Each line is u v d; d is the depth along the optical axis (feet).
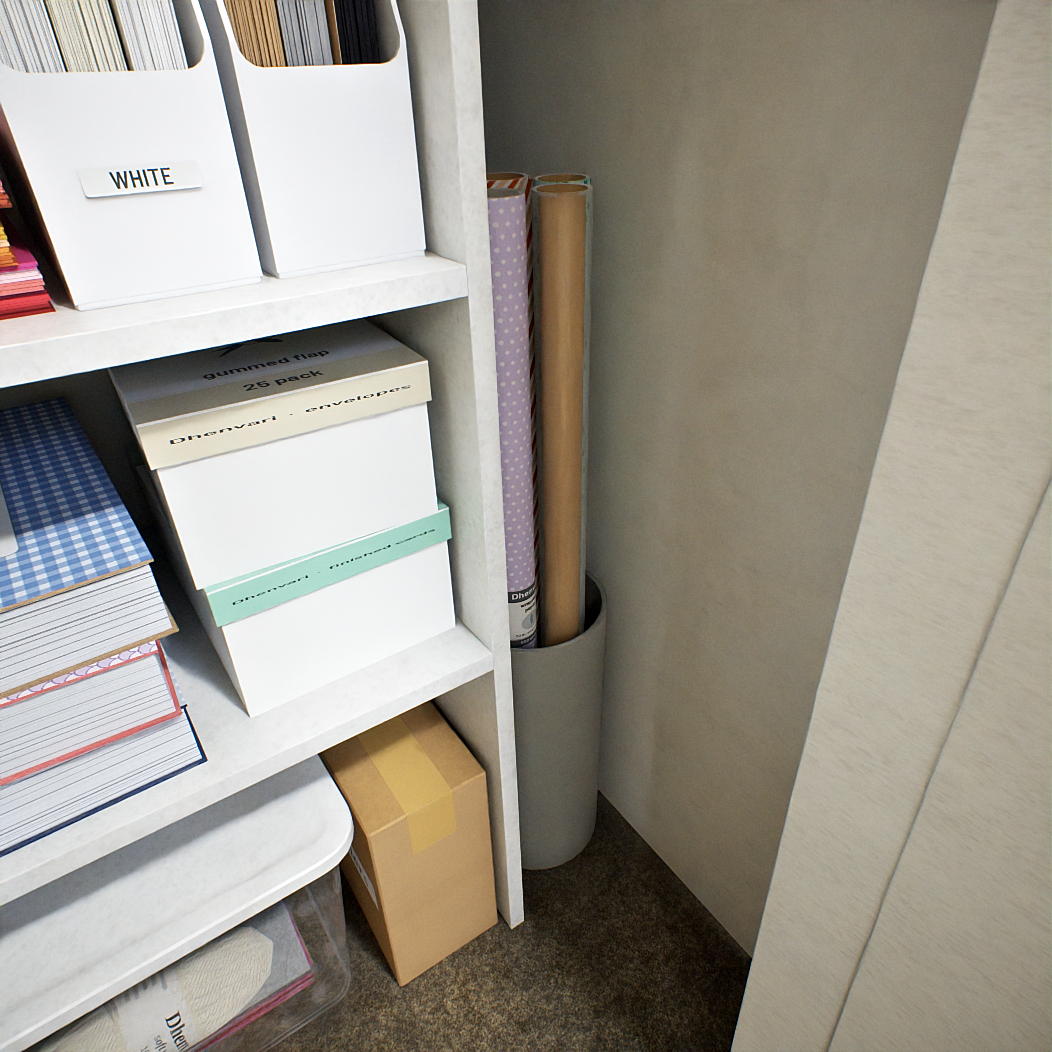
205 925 1.959
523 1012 2.597
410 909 2.497
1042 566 0.965
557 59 2.072
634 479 2.387
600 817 3.233
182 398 1.569
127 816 1.680
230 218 1.369
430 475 1.887
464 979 2.692
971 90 1.269
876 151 1.428
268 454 1.637
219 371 1.699
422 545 1.977
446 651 2.104
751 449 1.928
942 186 1.351
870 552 1.158
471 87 1.376
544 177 2.000
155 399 1.568
